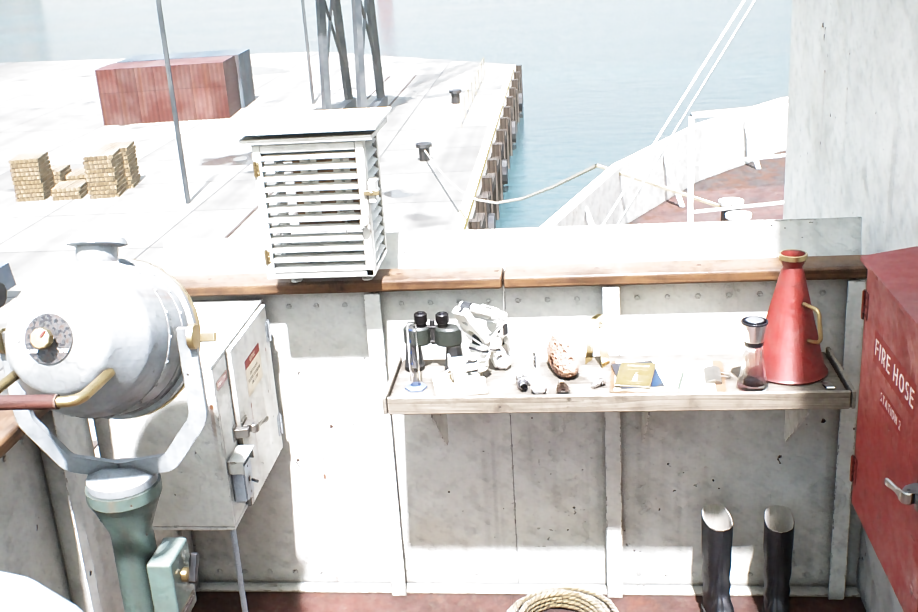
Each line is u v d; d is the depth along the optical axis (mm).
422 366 3241
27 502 2623
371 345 3334
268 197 3090
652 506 3490
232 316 3218
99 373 2155
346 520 3635
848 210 3493
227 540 3716
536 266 3277
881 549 2390
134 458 2443
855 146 3386
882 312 2335
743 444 3381
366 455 3542
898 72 2924
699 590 3541
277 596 3683
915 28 2771
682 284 3226
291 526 3668
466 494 3551
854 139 3396
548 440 3451
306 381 3474
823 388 2946
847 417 3242
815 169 3951
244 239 3501
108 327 2153
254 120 3158
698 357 3199
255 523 3679
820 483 3397
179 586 2507
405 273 3299
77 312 2141
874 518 2441
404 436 3503
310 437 3543
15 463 2572
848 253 3275
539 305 3299
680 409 2948
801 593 3490
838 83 3580
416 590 3648
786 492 3421
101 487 2391
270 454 3339
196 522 3037
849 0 3413
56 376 2142
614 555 3492
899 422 2230
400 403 3036
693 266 3178
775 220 3289
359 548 3668
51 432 2445
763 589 3349
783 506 3306
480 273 3251
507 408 3005
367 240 3092
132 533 2449
